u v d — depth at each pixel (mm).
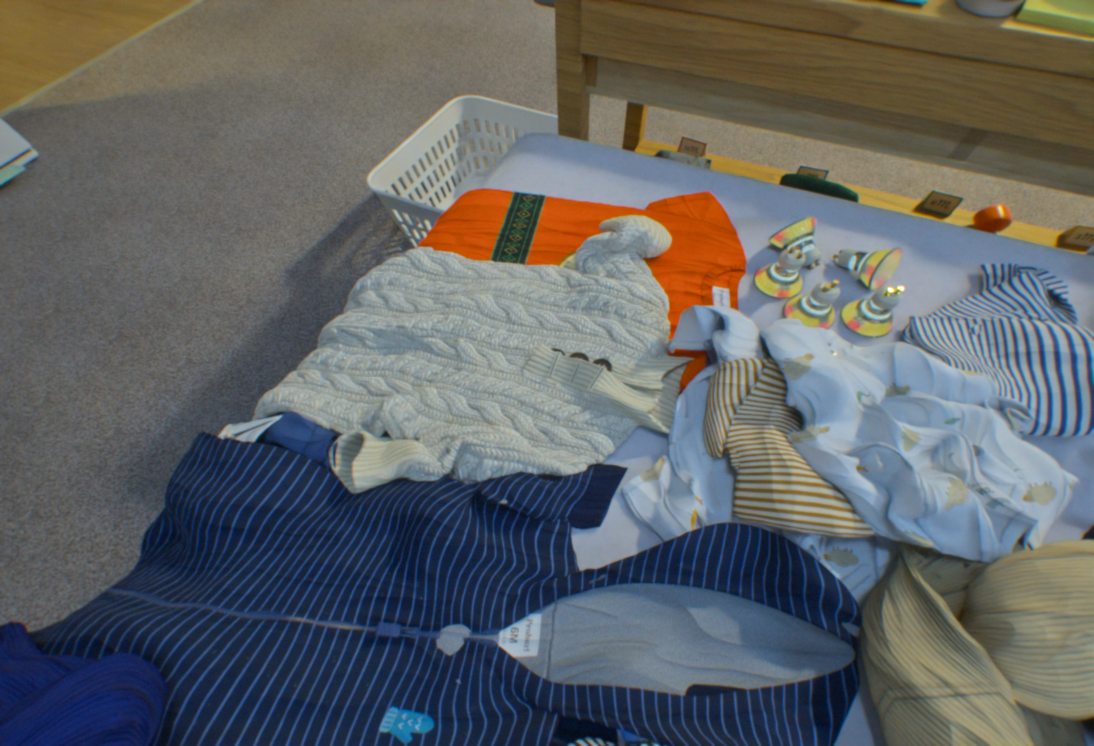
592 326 489
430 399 437
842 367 424
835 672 352
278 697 302
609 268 521
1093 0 511
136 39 1956
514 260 557
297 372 498
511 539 400
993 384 417
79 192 1497
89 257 1359
